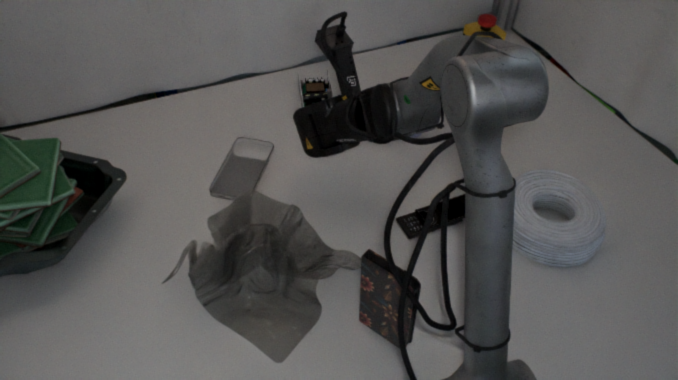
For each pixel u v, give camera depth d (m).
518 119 0.527
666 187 1.105
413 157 1.145
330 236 1.000
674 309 0.916
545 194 1.013
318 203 1.053
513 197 0.565
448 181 1.101
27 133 1.163
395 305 0.792
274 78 1.315
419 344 0.862
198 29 1.202
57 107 1.189
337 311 0.897
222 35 1.239
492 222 0.565
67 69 1.146
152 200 1.047
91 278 0.927
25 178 0.879
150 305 0.896
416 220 1.017
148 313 0.886
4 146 0.910
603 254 0.989
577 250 0.941
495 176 0.545
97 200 0.949
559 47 1.374
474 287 0.601
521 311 0.906
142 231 0.997
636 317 0.904
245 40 1.270
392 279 0.759
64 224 0.977
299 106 1.247
